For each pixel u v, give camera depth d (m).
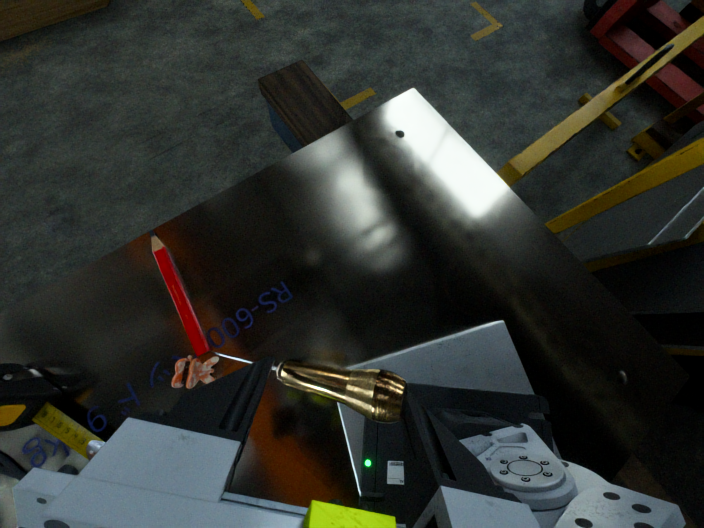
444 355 0.329
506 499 0.120
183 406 0.114
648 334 0.377
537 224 0.412
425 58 1.390
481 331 0.341
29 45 1.196
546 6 1.600
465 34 1.468
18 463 0.276
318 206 0.388
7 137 1.064
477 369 0.328
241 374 0.143
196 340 0.317
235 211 0.375
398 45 1.399
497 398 0.311
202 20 1.328
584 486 0.159
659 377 0.361
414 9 1.489
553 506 0.146
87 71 1.184
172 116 1.158
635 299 0.737
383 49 1.382
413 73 1.353
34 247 0.955
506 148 1.270
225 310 0.336
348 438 0.295
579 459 0.324
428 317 0.357
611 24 1.400
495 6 1.558
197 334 0.319
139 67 1.215
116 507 0.078
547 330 0.366
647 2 1.454
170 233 0.358
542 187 1.224
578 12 1.611
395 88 1.314
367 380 0.149
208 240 0.360
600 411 0.342
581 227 1.057
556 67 1.458
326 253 0.369
